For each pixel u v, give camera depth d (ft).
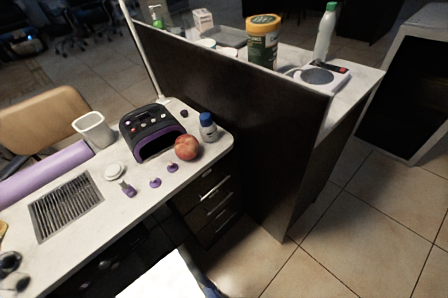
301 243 4.003
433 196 4.366
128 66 9.875
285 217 3.095
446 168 4.769
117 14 14.114
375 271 3.593
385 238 3.922
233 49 2.732
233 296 3.548
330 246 3.920
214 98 2.515
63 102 3.420
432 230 3.937
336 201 4.493
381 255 3.744
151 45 2.921
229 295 3.562
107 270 2.120
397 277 3.508
